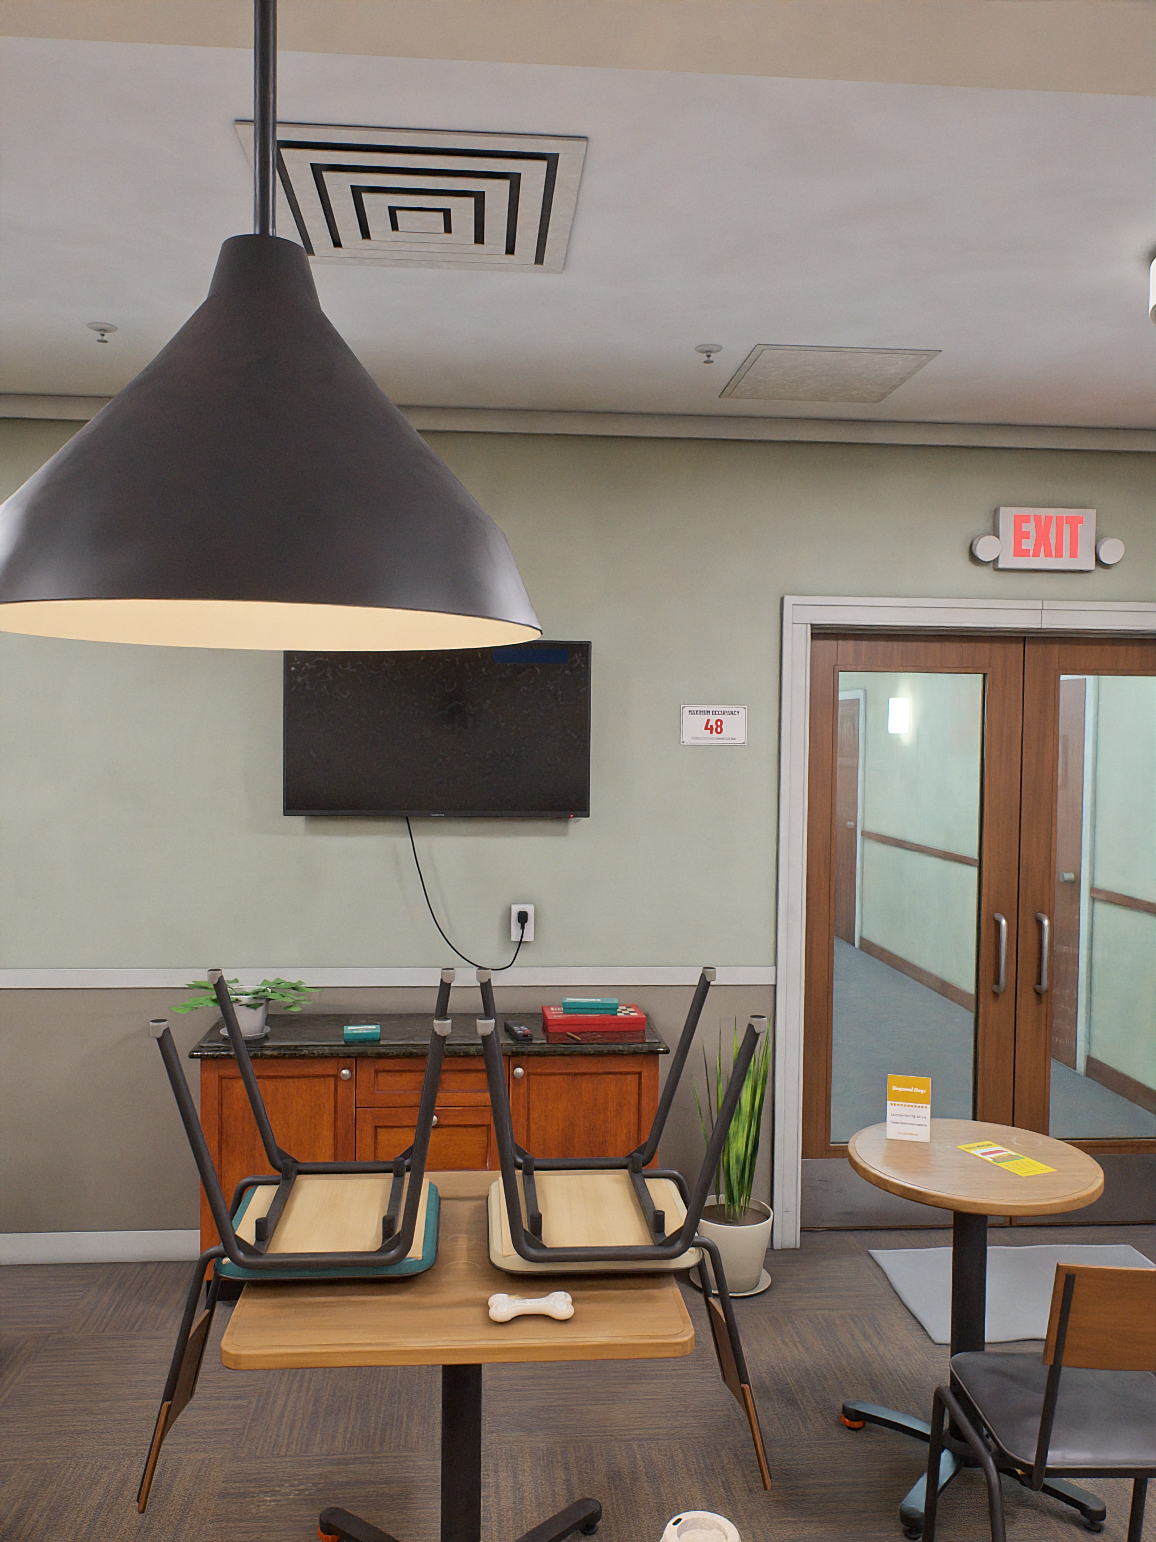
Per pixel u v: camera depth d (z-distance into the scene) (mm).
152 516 507
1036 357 3253
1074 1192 2558
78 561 506
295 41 1574
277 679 3840
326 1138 3530
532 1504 2670
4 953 3805
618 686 3922
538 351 3248
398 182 2208
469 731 3806
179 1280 3738
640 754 3935
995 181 2228
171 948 3844
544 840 3921
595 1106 3586
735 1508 2664
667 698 3936
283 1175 2376
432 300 2873
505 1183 2043
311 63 1859
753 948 3986
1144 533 4037
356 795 3786
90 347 3255
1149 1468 2089
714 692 3947
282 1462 2814
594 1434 2940
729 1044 3991
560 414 3848
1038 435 3967
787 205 2338
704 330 3065
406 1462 2819
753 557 3941
